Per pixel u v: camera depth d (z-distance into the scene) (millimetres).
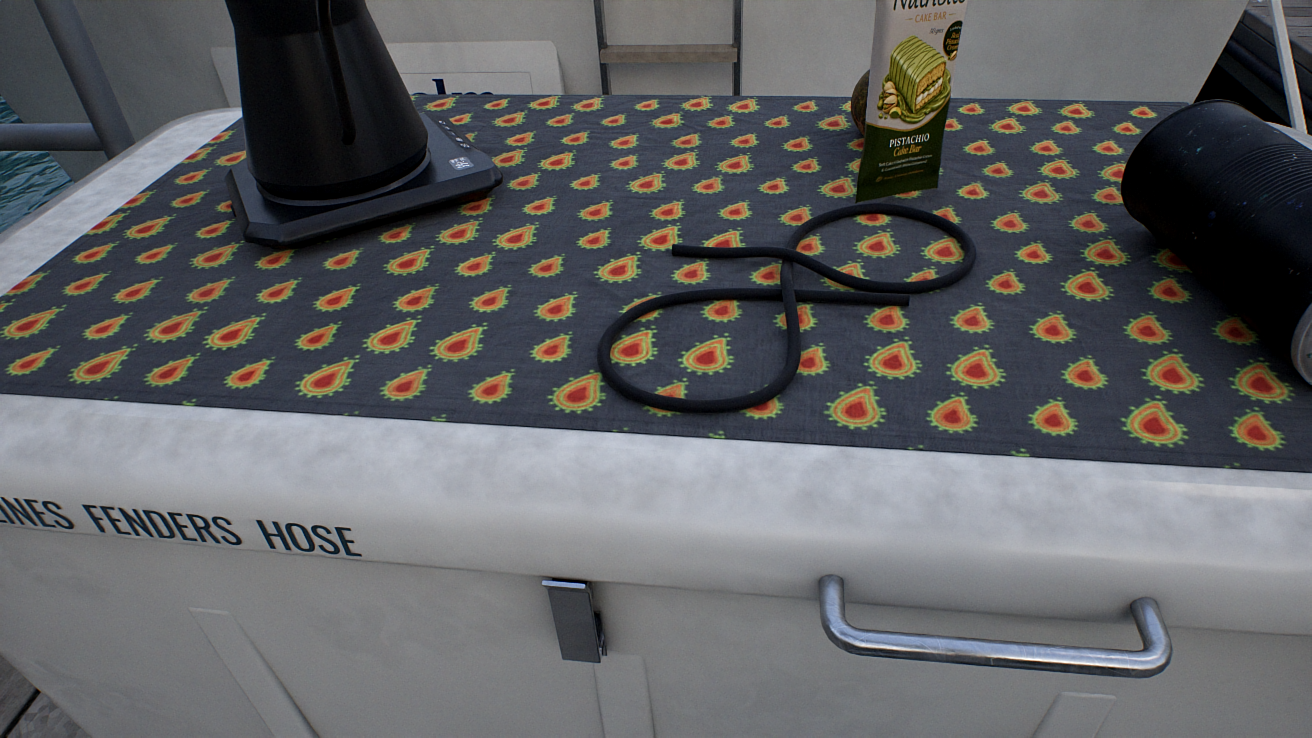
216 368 540
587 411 490
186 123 899
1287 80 1551
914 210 650
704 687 563
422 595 534
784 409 484
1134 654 393
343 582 537
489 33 2037
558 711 615
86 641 651
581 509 449
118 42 2152
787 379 494
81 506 495
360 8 626
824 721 573
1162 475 431
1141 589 414
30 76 2263
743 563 443
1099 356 510
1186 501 420
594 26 1996
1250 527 409
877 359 517
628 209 689
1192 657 471
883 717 559
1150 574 412
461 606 537
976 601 437
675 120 836
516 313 575
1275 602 408
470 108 888
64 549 560
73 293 623
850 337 536
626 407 492
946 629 483
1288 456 436
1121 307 550
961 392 489
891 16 585
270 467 475
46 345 570
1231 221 497
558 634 516
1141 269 585
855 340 534
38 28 2138
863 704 551
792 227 653
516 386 511
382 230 679
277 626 589
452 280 613
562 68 2096
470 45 2066
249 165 664
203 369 539
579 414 488
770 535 436
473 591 523
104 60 2200
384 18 2031
